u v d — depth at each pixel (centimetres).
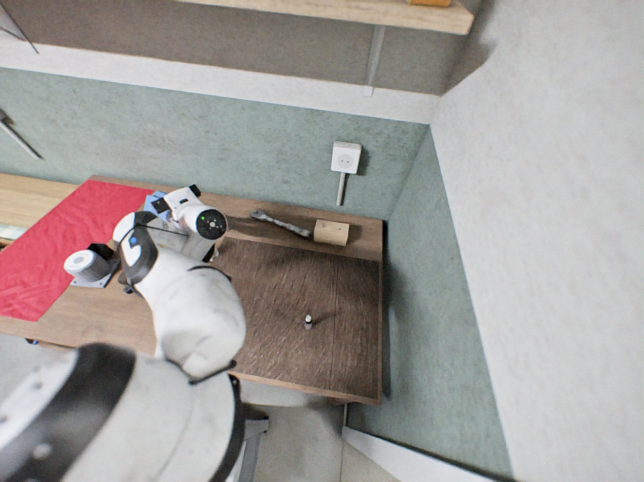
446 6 35.6
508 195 30.2
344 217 95.4
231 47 58.3
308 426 122.3
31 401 16.0
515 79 32.5
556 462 19.5
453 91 52.9
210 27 55.7
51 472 15.2
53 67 69.2
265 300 72.5
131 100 73.6
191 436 21.6
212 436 23.4
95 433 16.5
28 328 64.0
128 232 42.7
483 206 35.1
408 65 55.6
